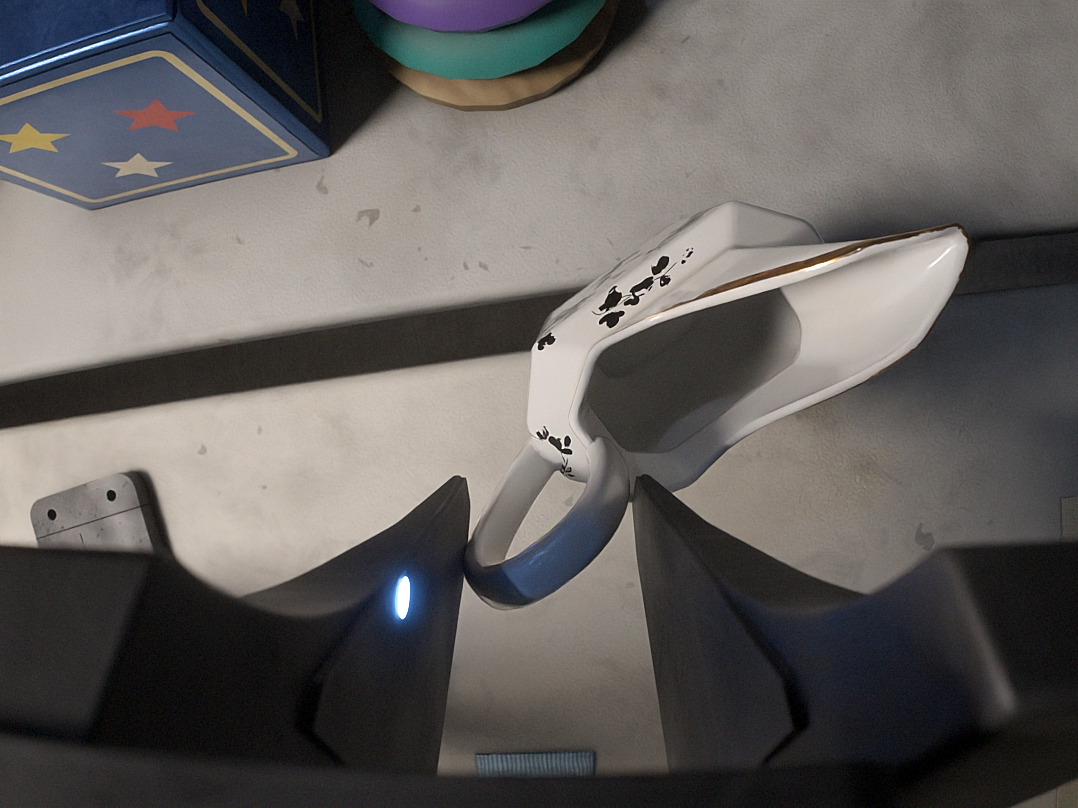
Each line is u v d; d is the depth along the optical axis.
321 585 0.084
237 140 0.288
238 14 0.236
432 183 0.325
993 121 0.303
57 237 0.341
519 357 0.325
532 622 0.325
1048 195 0.302
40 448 0.344
